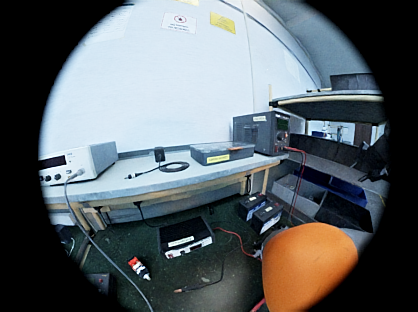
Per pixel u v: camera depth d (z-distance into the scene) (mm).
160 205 477
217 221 427
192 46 371
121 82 282
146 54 292
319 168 438
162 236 288
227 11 362
